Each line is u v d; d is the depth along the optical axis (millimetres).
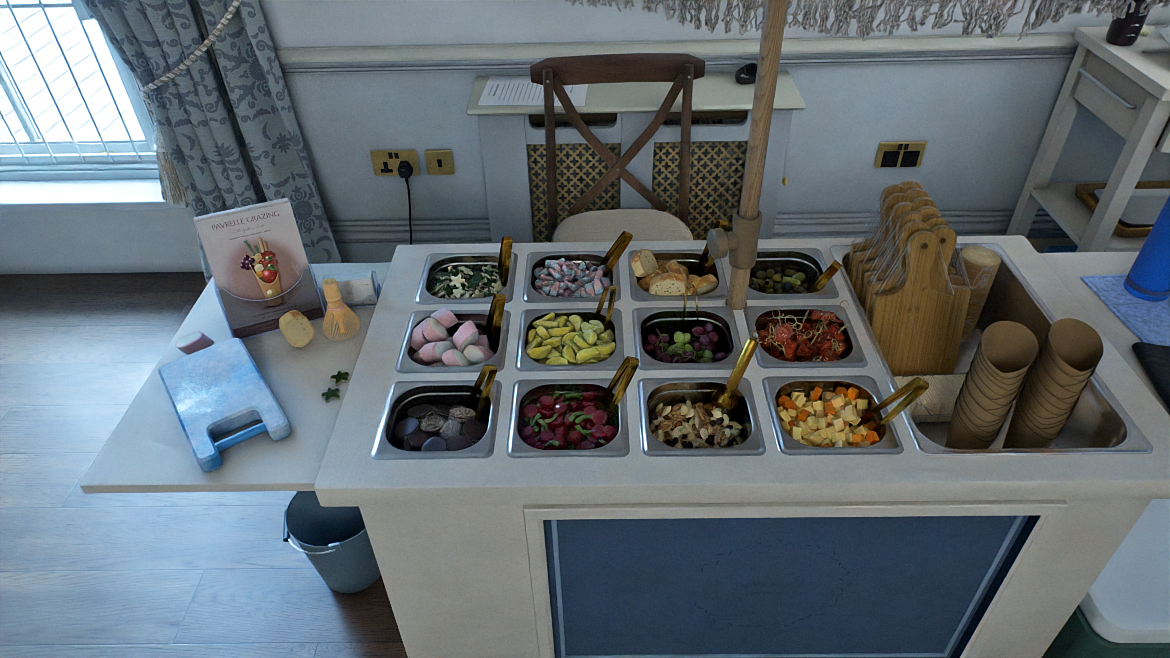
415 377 1223
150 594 1832
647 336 1347
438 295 1403
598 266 1465
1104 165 2484
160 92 2178
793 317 1344
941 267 1310
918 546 1175
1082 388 1125
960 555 1189
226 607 1801
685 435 1159
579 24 2208
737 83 2221
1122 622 1412
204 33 2153
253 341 1328
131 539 1954
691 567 1212
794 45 2223
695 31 2220
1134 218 2267
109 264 2850
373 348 1279
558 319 1326
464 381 1211
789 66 2283
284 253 1313
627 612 1295
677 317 1346
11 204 2566
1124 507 1121
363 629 1752
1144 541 1544
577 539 1166
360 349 1306
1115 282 1403
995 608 1242
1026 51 2233
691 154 2239
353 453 1102
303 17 2199
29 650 1730
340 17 2198
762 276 1475
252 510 2016
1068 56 2244
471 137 2429
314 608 1795
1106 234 2126
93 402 2341
